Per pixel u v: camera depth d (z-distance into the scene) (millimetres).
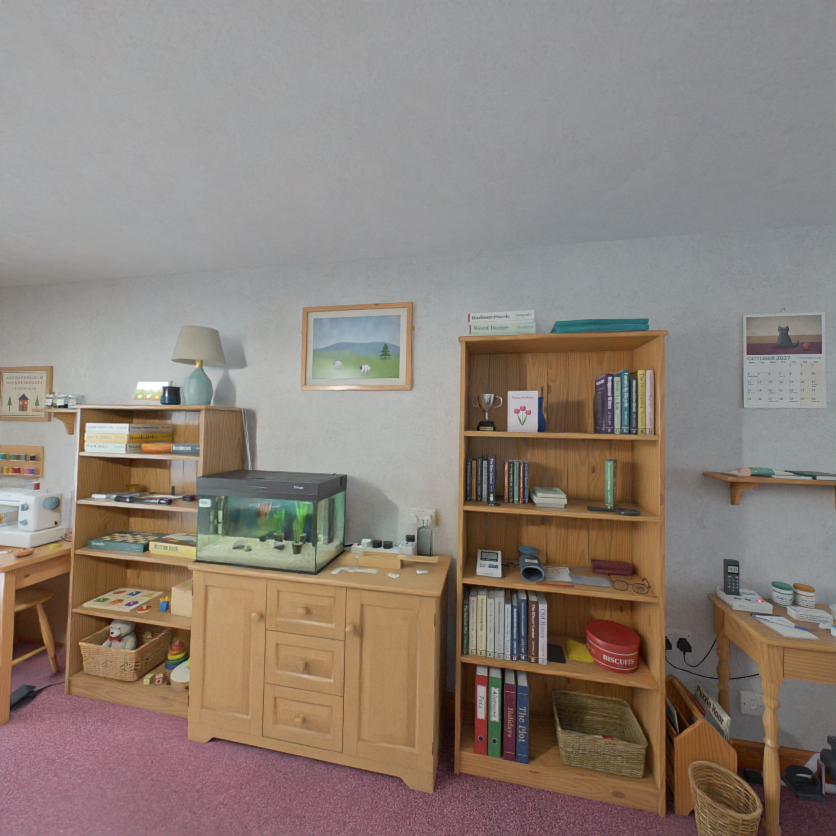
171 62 905
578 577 1524
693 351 1644
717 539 1602
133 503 1847
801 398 1552
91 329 2323
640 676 1407
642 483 1536
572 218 1551
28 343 2423
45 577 1857
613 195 1393
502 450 1765
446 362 1865
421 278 1905
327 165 1258
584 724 1623
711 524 1608
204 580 1636
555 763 1450
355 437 1949
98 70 930
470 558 1744
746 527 1582
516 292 1807
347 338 1965
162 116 1067
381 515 1907
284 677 1544
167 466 2139
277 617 1563
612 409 1441
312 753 1512
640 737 1438
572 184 1334
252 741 1568
